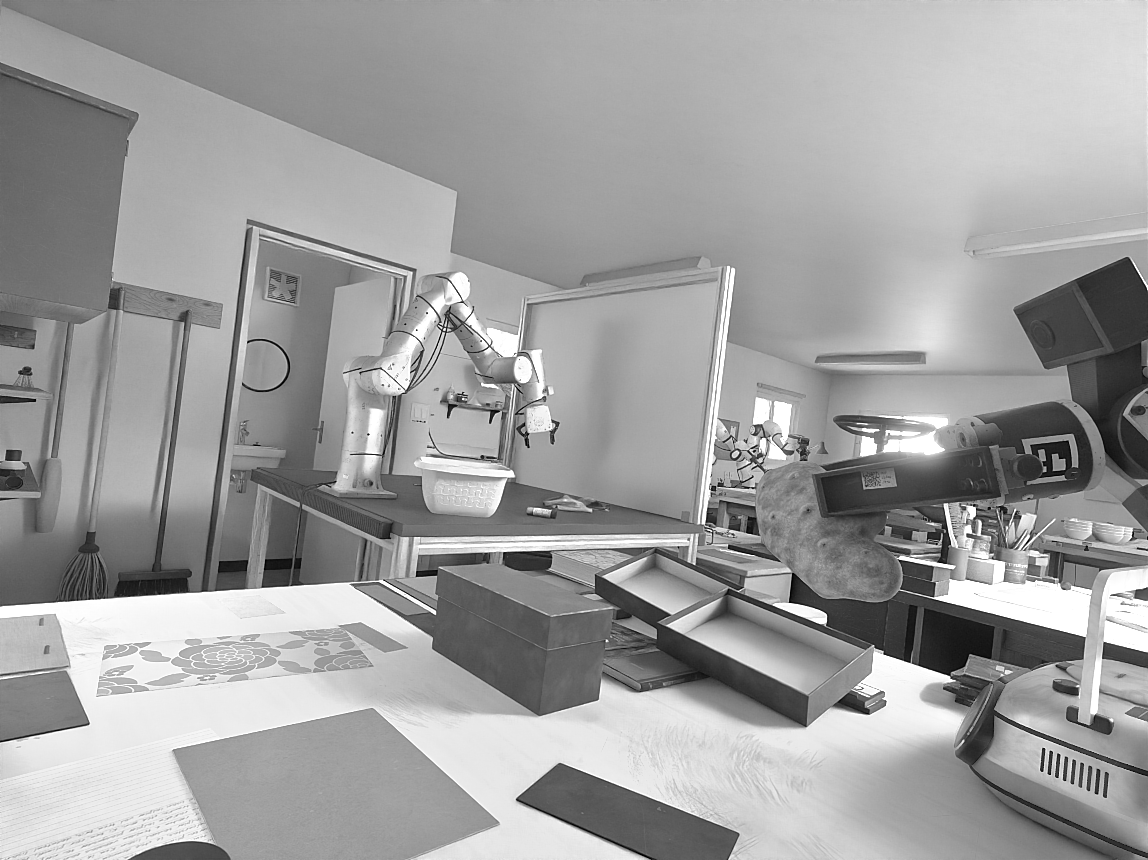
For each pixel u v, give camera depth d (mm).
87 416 2801
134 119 2022
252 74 2810
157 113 2891
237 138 3102
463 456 5397
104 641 873
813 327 6497
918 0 1918
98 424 2828
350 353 4056
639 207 3789
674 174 3282
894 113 2514
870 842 612
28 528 2704
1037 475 313
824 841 604
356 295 4069
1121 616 1887
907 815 669
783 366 8741
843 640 1002
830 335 6791
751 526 7268
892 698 1010
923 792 722
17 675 750
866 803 682
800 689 933
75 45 2699
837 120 2607
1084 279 366
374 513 1704
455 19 2253
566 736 747
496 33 2302
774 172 3131
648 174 3319
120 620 956
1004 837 653
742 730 822
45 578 2751
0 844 483
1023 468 314
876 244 3951
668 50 2280
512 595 858
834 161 2952
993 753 708
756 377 8335
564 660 811
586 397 2915
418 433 3833
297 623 1026
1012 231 3525
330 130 3264
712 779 690
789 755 769
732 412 8042
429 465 1774
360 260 3520
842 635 1002
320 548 4105
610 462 2758
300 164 3294
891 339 6643
